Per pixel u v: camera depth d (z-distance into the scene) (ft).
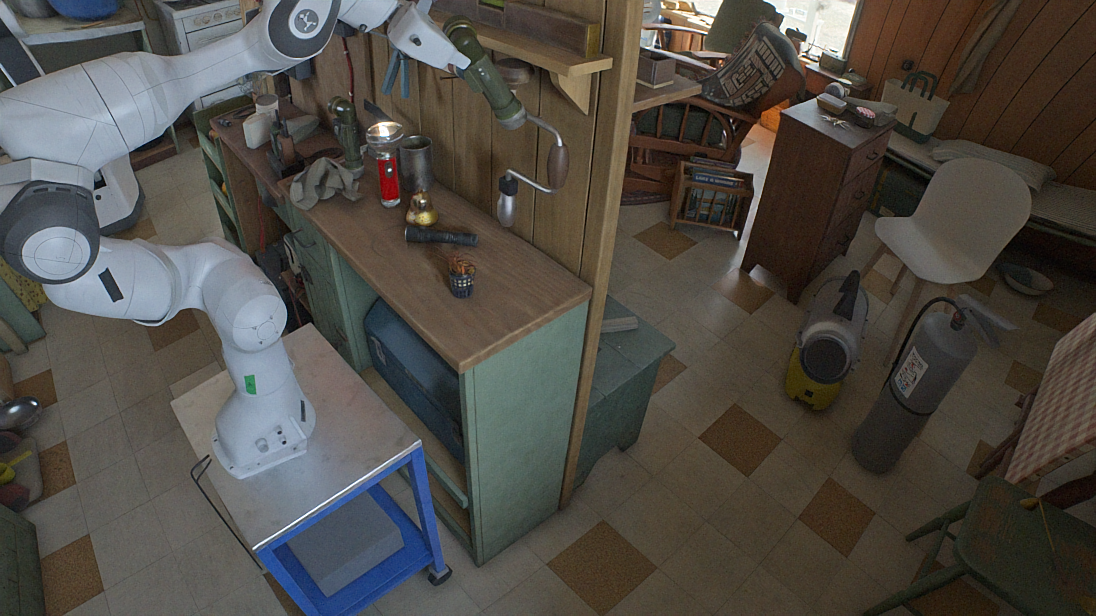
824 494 5.774
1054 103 8.589
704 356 7.294
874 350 7.449
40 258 1.685
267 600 4.758
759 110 8.511
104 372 6.629
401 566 4.461
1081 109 8.423
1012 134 9.125
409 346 4.636
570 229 3.706
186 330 7.282
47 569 4.720
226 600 4.696
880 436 5.682
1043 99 8.656
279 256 7.380
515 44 2.860
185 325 7.351
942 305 8.281
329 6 2.135
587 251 3.674
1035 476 4.073
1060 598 3.490
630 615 4.871
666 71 3.246
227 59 2.284
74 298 2.034
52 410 6.110
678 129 9.161
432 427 4.759
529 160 3.707
